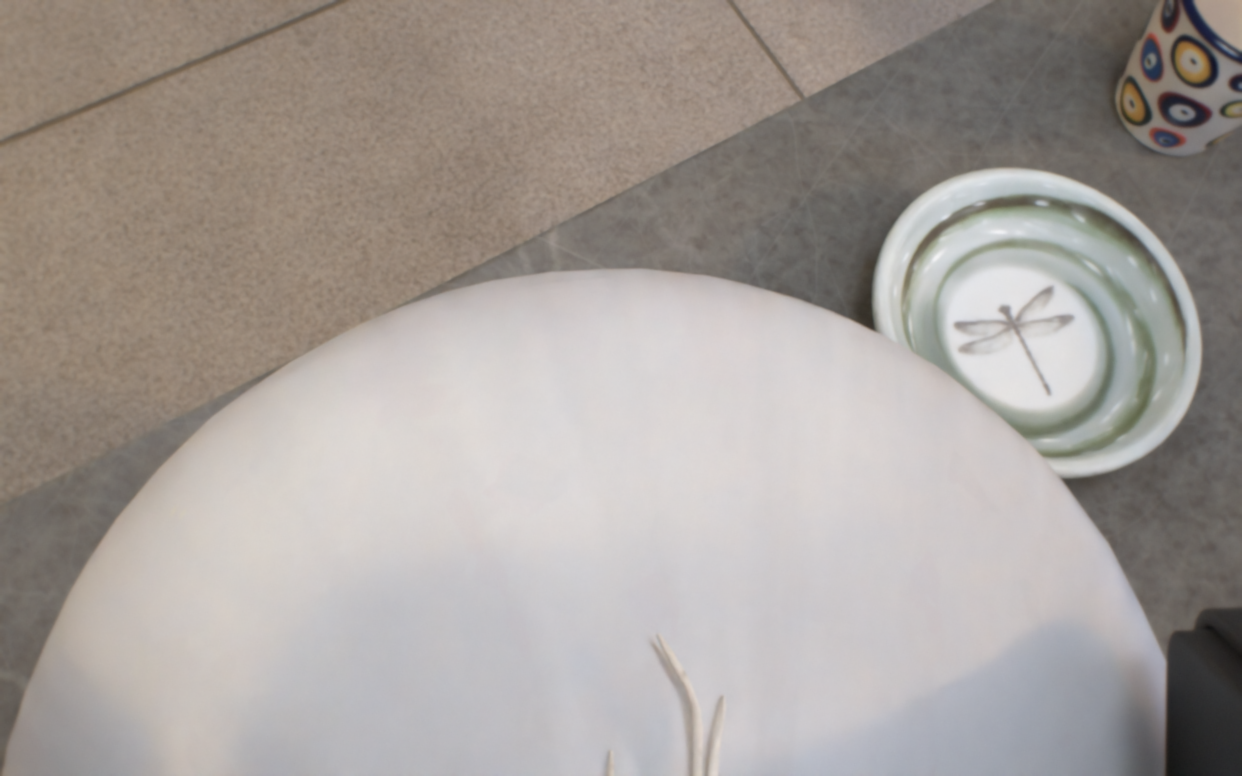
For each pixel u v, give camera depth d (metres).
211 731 0.115
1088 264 0.563
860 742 0.112
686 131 1.661
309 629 0.115
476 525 0.116
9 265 1.484
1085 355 0.553
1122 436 0.535
